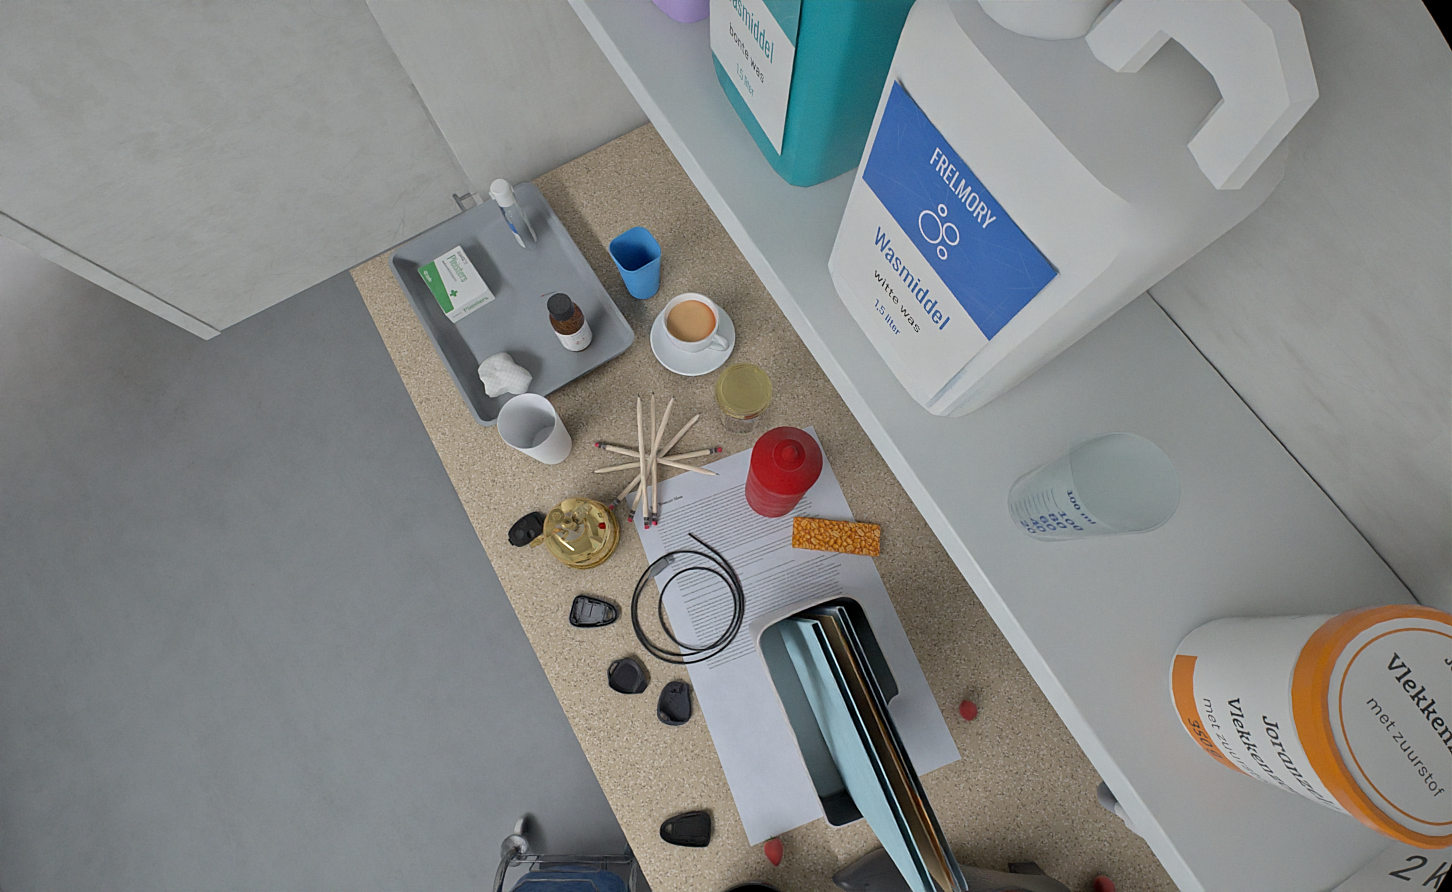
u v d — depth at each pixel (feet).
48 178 4.425
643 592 2.633
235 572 5.738
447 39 2.419
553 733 5.304
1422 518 1.101
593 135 3.230
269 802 5.230
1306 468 1.247
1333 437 1.169
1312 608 1.176
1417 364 0.992
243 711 5.423
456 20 2.374
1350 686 0.842
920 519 2.677
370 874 5.070
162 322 6.426
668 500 2.730
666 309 2.704
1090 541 1.220
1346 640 0.854
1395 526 1.151
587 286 3.005
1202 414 1.279
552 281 3.020
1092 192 0.668
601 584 2.646
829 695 1.699
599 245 3.068
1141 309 1.343
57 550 5.840
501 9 2.425
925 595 2.595
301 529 5.824
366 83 4.975
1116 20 0.654
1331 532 1.211
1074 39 0.697
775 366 2.877
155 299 5.652
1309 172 0.991
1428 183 0.866
